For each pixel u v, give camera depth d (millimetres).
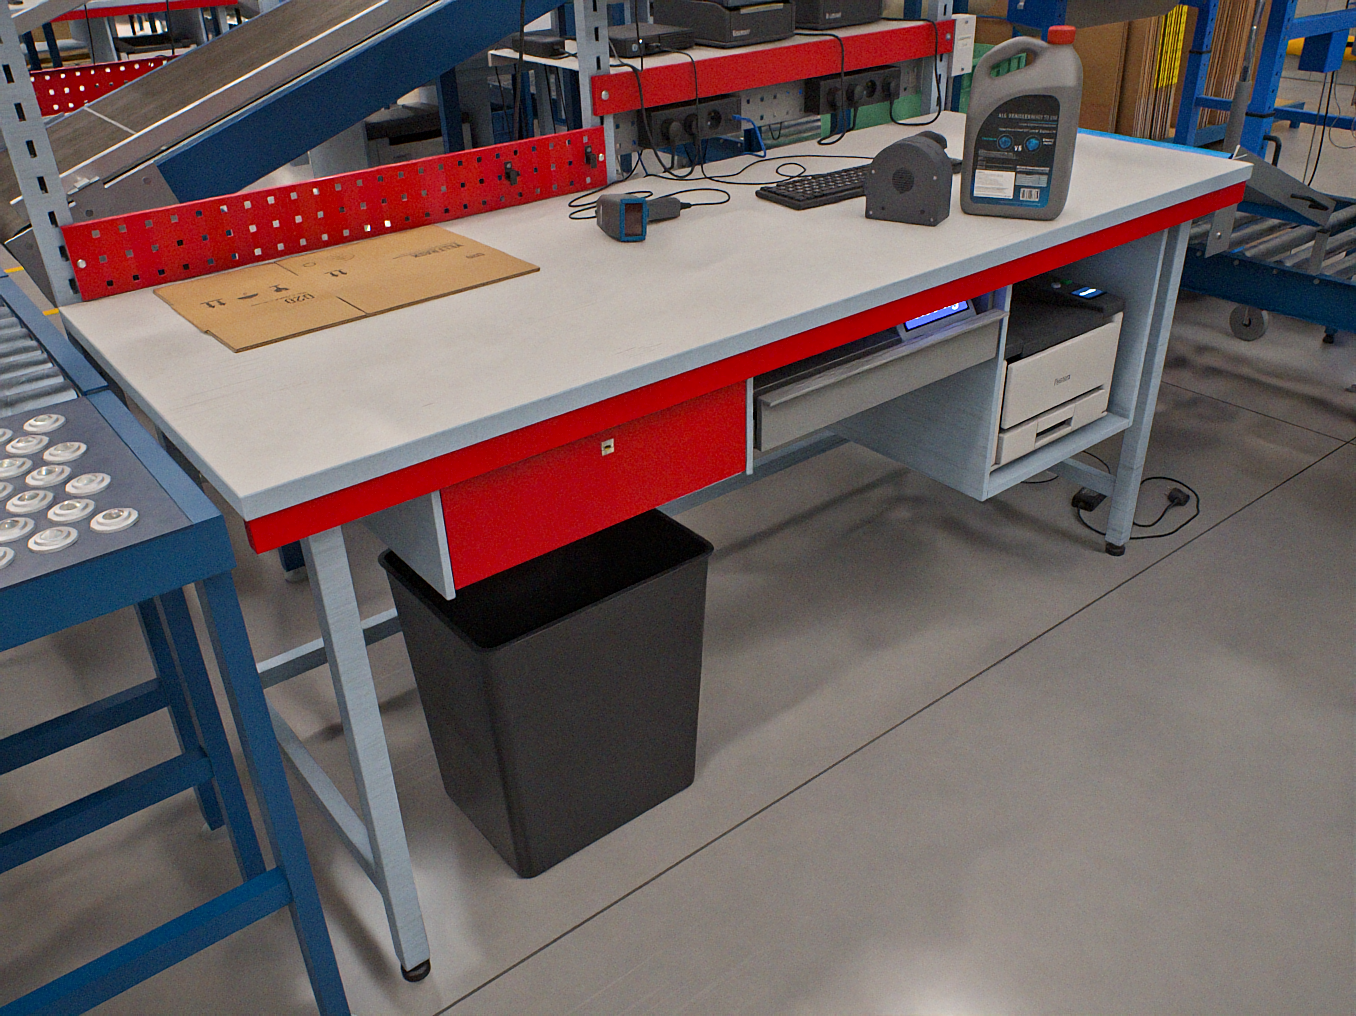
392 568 1785
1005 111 1854
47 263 1666
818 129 4239
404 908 1637
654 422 1532
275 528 1211
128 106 2504
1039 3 4052
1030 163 1876
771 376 1716
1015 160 1883
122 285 1730
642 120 2247
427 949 1700
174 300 1688
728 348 1518
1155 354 2407
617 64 2180
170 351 1526
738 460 1665
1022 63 3701
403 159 3986
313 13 2632
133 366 1483
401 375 1430
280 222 1842
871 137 2514
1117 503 2609
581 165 2154
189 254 1773
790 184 2116
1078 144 2397
